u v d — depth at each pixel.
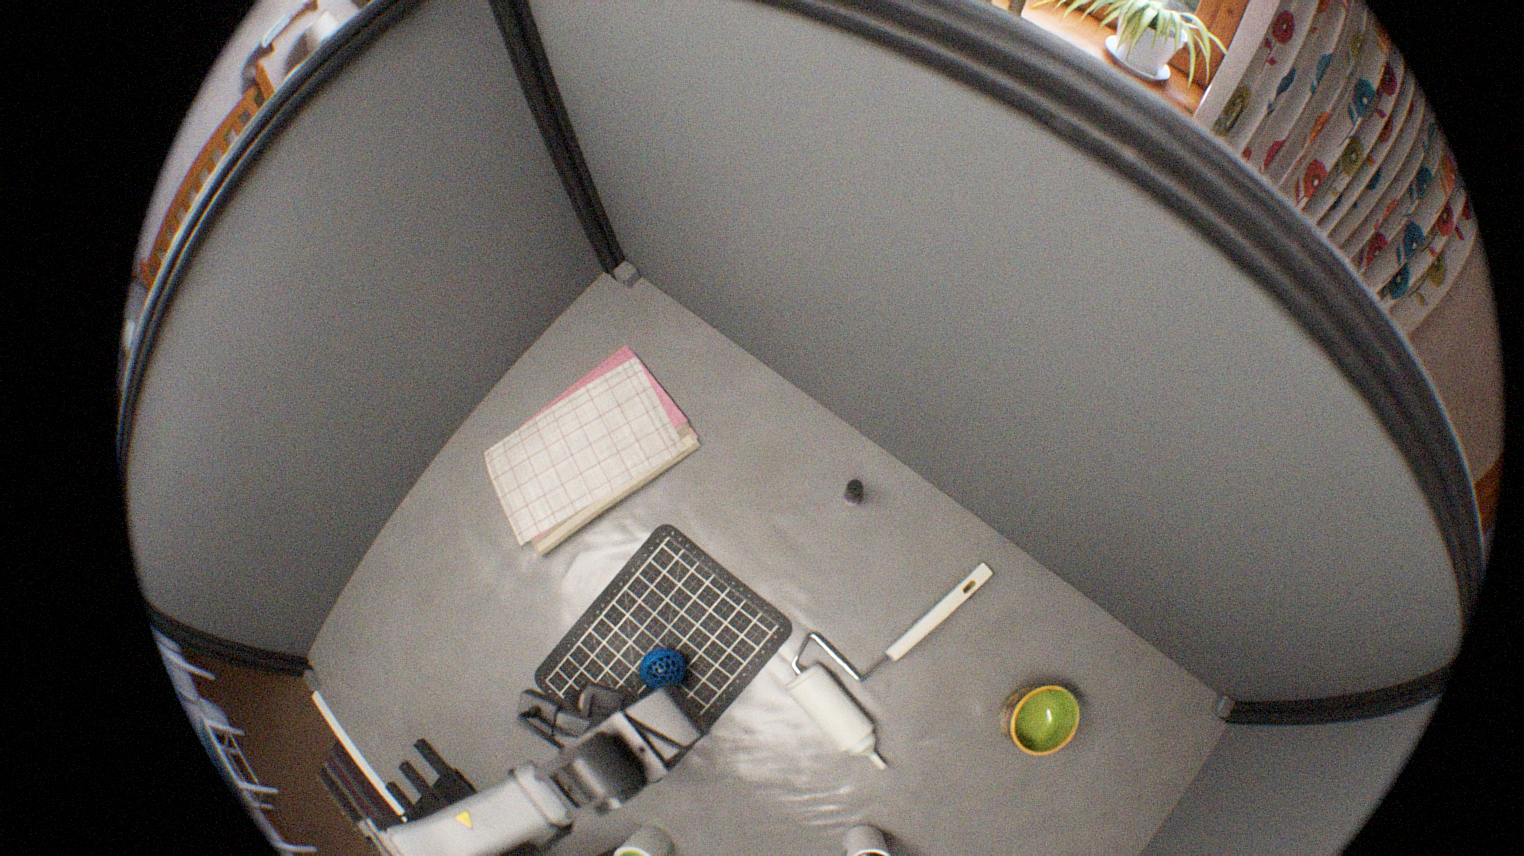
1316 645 0.396
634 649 0.717
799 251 0.544
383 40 0.343
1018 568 0.758
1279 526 0.349
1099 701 0.687
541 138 0.629
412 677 0.681
